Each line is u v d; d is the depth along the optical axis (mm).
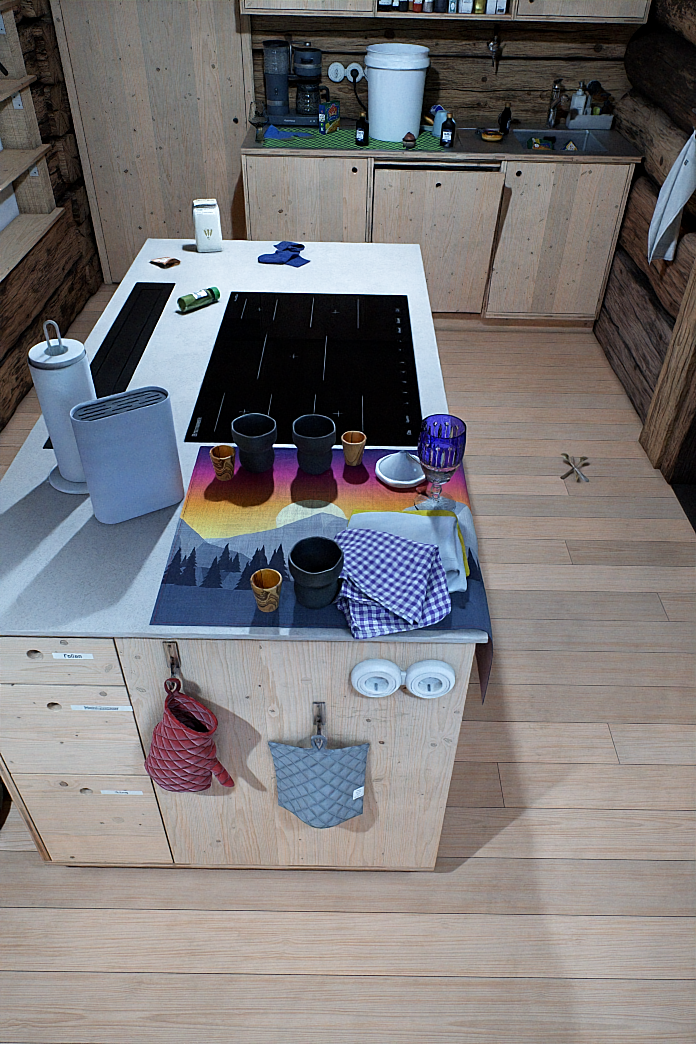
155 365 1897
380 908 1784
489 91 3909
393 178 3493
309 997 1638
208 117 3968
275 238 3790
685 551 2784
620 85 3886
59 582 1301
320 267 2412
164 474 1417
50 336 3794
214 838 1663
